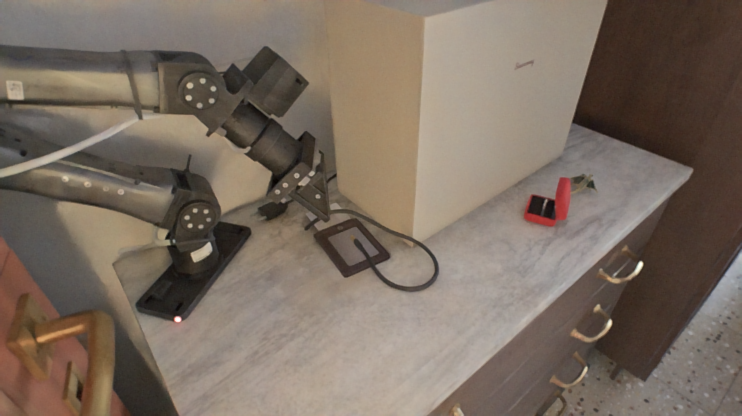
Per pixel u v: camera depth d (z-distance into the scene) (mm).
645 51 935
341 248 651
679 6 856
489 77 583
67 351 387
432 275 615
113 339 327
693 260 1029
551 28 628
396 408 460
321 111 780
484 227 699
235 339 531
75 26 494
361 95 605
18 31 465
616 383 1367
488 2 511
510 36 571
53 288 618
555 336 784
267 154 545
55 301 628
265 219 717
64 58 404
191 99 464
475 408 650
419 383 483
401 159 591
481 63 557
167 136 621
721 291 1668
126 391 792
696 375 1387
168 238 595
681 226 1020
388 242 672
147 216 516
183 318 552
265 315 560
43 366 326
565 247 659
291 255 650
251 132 529
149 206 510
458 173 647
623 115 1024
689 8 845
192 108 469
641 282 1159
